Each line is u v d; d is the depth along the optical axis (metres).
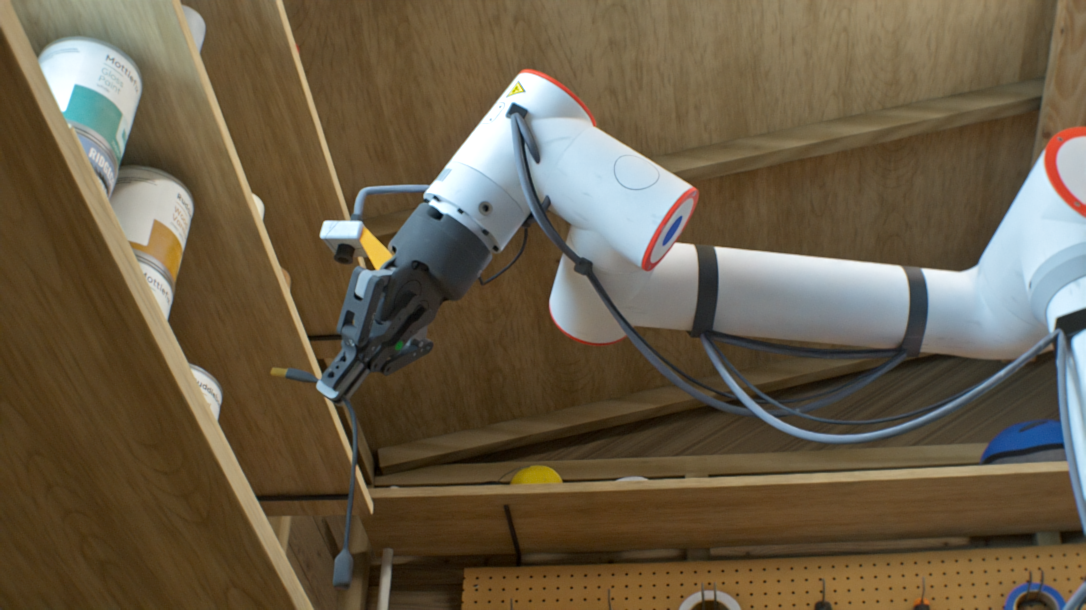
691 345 2.976
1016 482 2.649
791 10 2.356
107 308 0.779
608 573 2.830
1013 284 1.303
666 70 2.409
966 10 2.416
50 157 0.690
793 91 2.493
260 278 1.741
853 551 2.867
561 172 1.240
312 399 1.929
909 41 2.449
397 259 1.226
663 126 2.504
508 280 2.732
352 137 2.401
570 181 1.239
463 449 3.030
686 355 2.998
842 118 2.556
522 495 2.736
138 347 0.805
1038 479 2.640
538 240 2.665
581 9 2.283
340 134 2.392
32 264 0.753
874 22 2.404
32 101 0.662
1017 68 2.539
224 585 1.016
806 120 2.551
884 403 3.066
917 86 2.533
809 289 1.331
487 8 2.251
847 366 3.048
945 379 3.083
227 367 1.882
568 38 2.323
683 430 3.088
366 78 2.313
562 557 2.940
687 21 2.338
